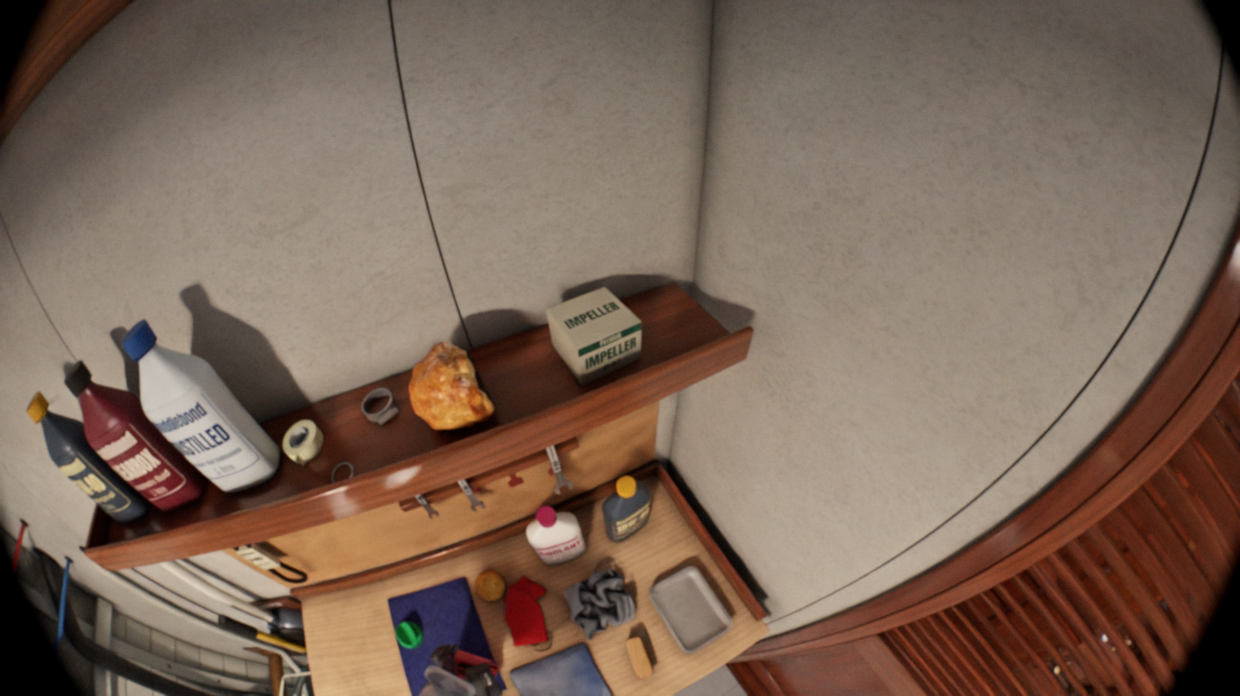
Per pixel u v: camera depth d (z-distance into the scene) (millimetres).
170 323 251
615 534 809
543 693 557
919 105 230
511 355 499
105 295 172
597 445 782
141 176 165
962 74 183
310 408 412
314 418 400
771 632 740
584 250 514
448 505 667
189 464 266
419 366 382
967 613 1053
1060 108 123
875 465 385
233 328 310
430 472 342
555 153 417
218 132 207
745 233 497
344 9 219
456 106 333
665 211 541
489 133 367
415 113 316
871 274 338
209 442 246
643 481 986
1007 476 224
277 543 491
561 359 493
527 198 433
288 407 402
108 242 158
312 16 206
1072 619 153
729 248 538
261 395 370
